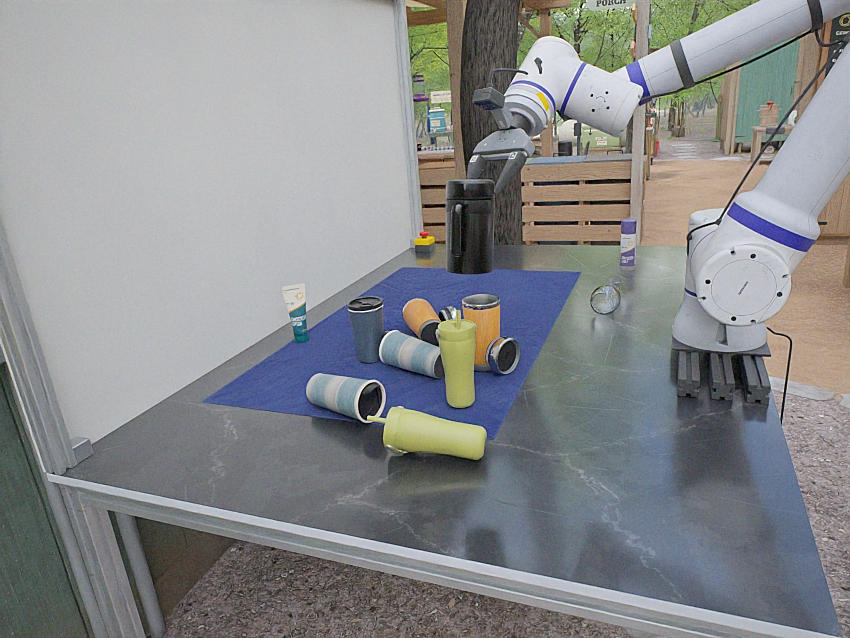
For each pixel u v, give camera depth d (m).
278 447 1.201
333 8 2.049
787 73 10.994
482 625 1.754
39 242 1.142
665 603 0.773
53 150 1.158
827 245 5.222
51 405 1.141
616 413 1.224
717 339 1.371
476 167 1.166
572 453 1.102
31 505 1.462
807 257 4.935
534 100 1.126
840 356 3.202
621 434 1.149
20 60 1.091
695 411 1.207
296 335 1.724
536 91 1.130
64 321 1.199
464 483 1.041
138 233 1.353
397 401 1.345
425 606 1.836
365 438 1.208
